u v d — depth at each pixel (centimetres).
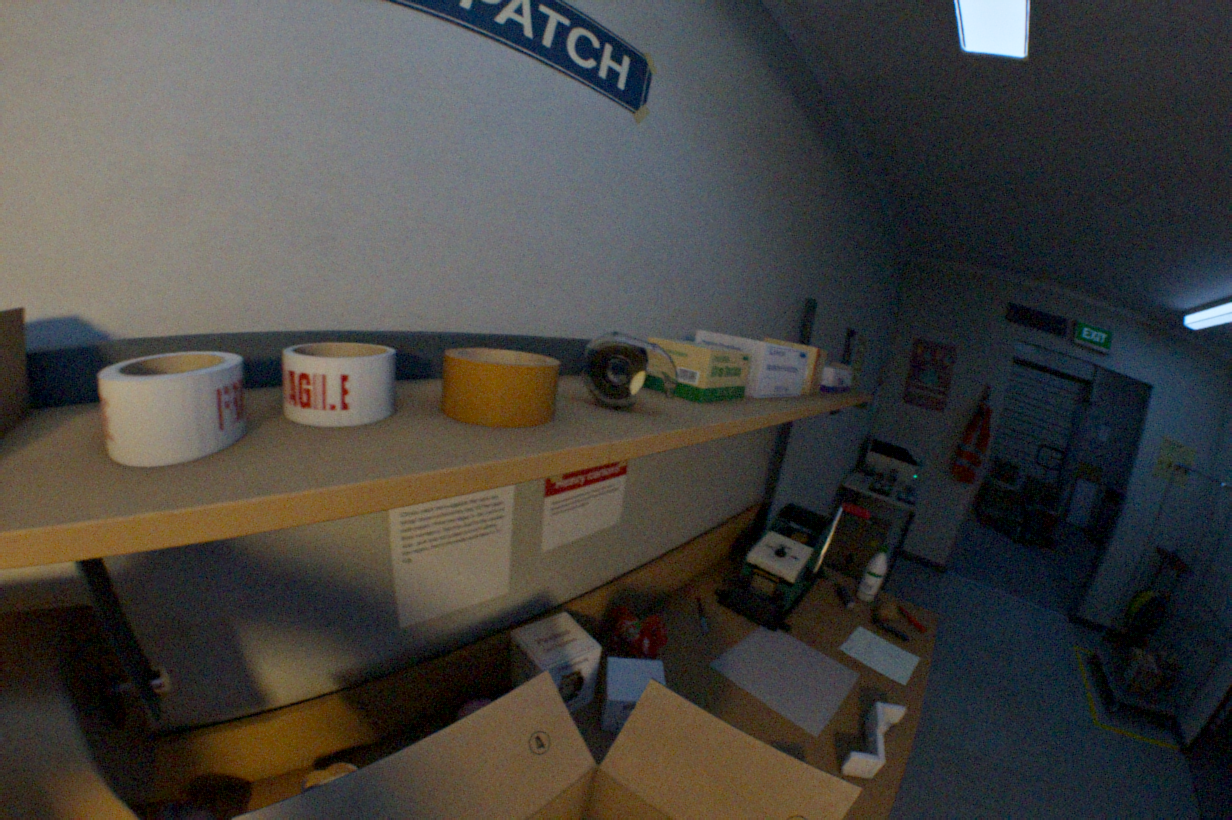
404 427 27.8
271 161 28.4
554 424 34.7
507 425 31.6
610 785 39.1
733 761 34.5
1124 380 374.8
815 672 84.6
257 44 21.0
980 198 155.5
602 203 63.2
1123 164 63.7
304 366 23.4
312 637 44.2
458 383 30.8
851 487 272.5
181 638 28.9
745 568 114.4
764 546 115.5
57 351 12.9
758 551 113.8
